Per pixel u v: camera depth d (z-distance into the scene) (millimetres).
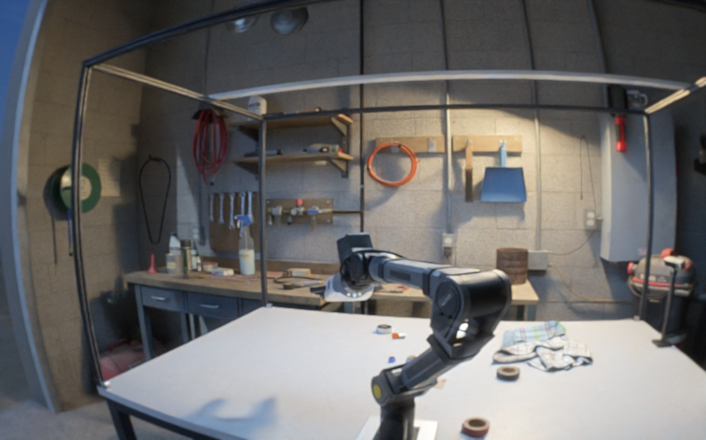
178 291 1937
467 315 460
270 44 2220
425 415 775
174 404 771
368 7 2040
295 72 2186
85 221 2131
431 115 1996
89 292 2144
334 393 890
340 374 1003
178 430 733
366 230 2132
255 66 2256
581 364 960
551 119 1827
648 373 822
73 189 755
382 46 2037
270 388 904
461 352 485
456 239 2006
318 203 2175
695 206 1618
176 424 719
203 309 1898
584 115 1775
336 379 971
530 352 1055
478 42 1895
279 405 819
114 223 2379
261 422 737
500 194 1898
